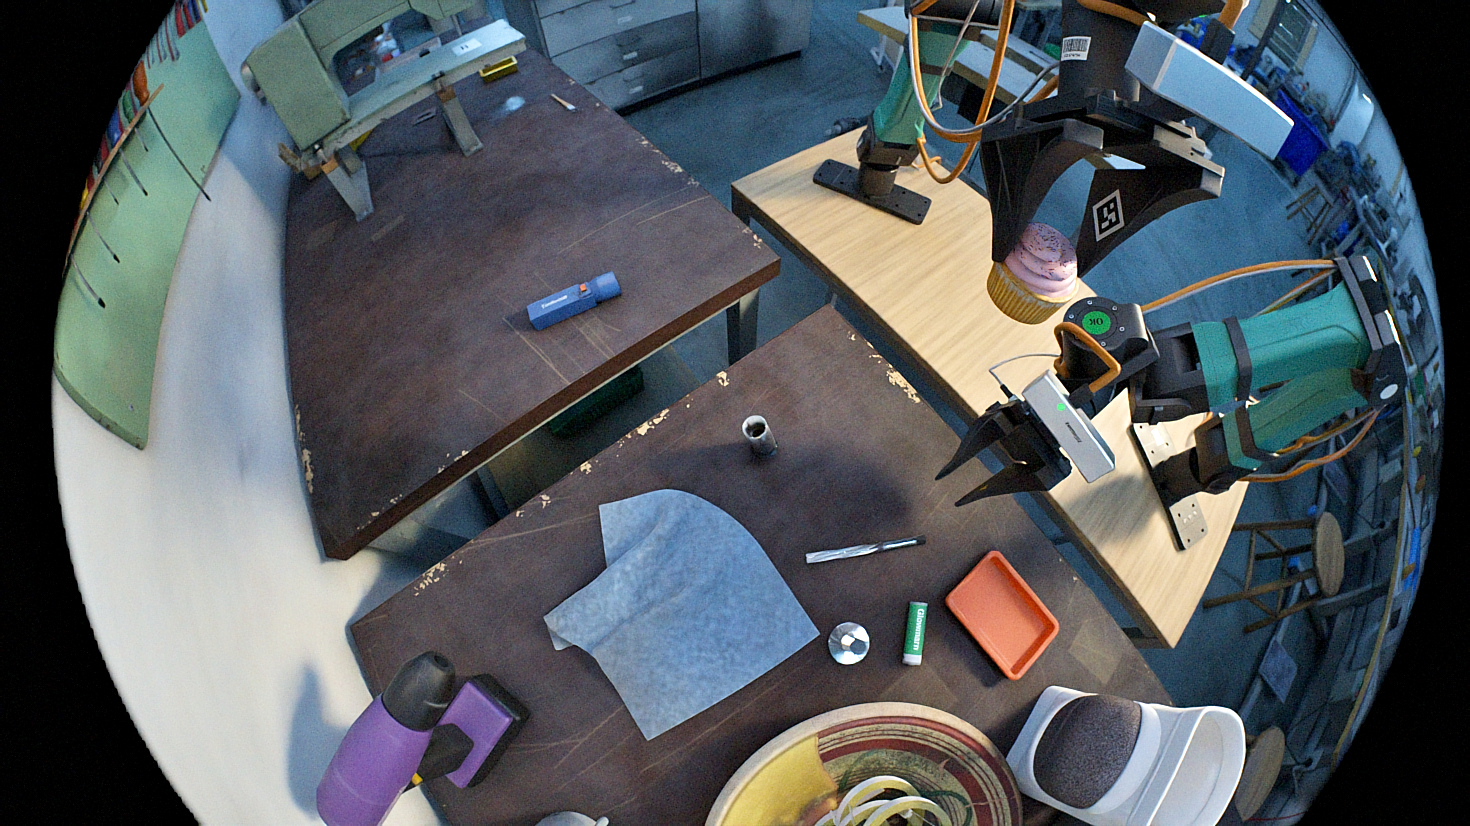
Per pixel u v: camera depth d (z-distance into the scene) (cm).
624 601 42.9
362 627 40.6
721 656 41.8
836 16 288.3
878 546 46.1
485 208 68.8
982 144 24.6
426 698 22.6
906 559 46.4
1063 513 50.1
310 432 50.8
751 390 54.7
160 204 28.0
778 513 48.5
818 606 44.3
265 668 25.9
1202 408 30.8
